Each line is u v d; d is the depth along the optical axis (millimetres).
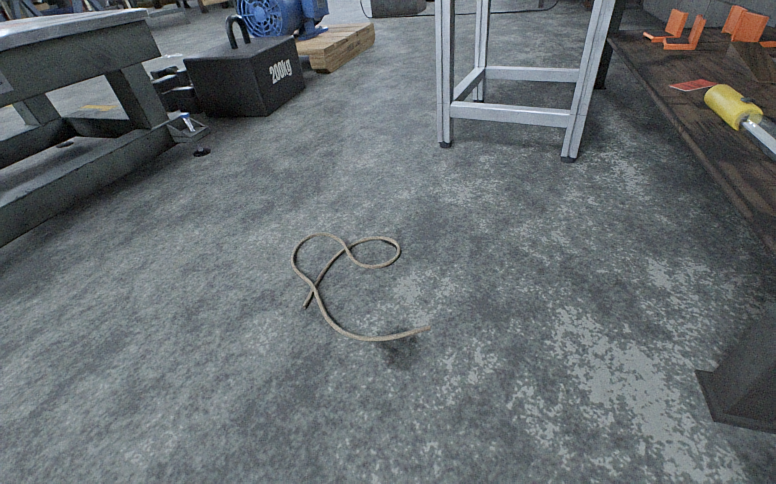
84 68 924
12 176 1235
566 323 583
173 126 1188
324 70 1965
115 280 758
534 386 506
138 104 1071
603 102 1325
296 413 503
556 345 554
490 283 666
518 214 825
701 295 605
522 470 426
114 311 687
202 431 493
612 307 600
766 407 423
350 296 669
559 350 546
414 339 584
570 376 513
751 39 1020
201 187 1055
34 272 803
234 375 558
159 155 1273
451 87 1021
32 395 559
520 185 921
